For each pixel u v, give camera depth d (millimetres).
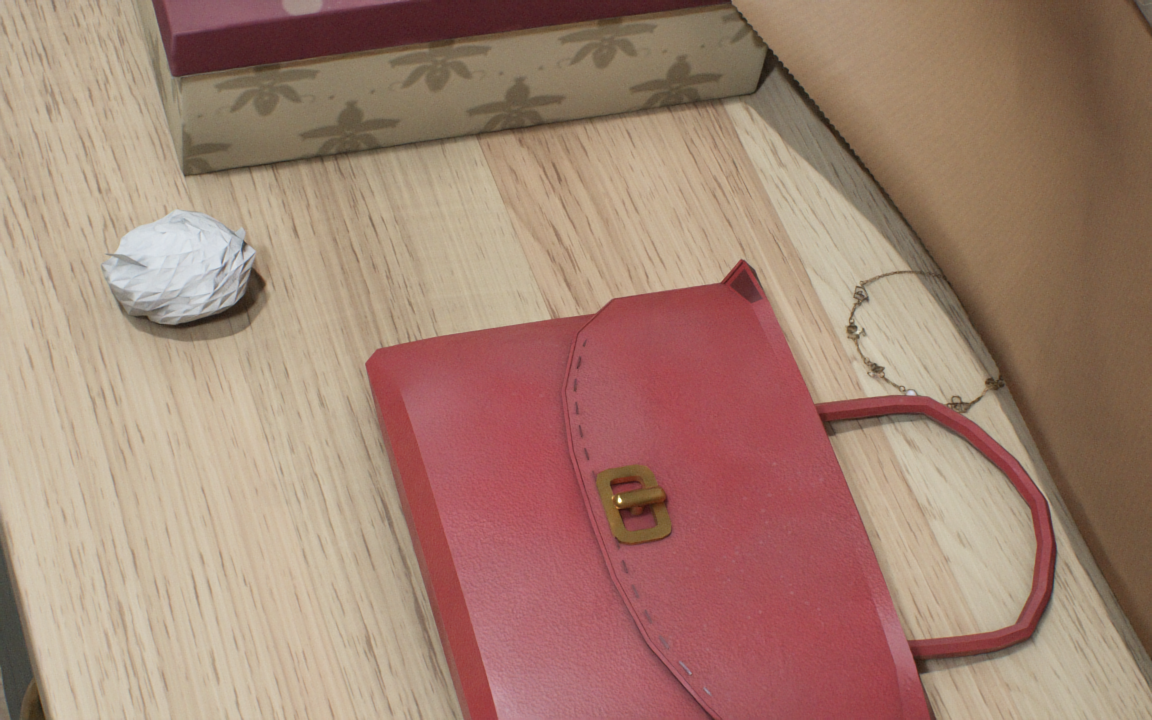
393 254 977
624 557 837
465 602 828
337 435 920
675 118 1041
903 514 930
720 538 847
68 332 933
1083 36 823
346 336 949
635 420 874
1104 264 824
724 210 1012
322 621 870
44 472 893
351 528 896
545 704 807
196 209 978
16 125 994
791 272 996
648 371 889
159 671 849
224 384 928
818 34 971
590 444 865
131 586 868
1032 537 930
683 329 906
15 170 979
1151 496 814
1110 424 829
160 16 936
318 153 999
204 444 910
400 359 901
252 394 927
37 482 890
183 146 972
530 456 861
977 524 931
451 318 960
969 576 916
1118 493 838
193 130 966
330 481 907
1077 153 864
